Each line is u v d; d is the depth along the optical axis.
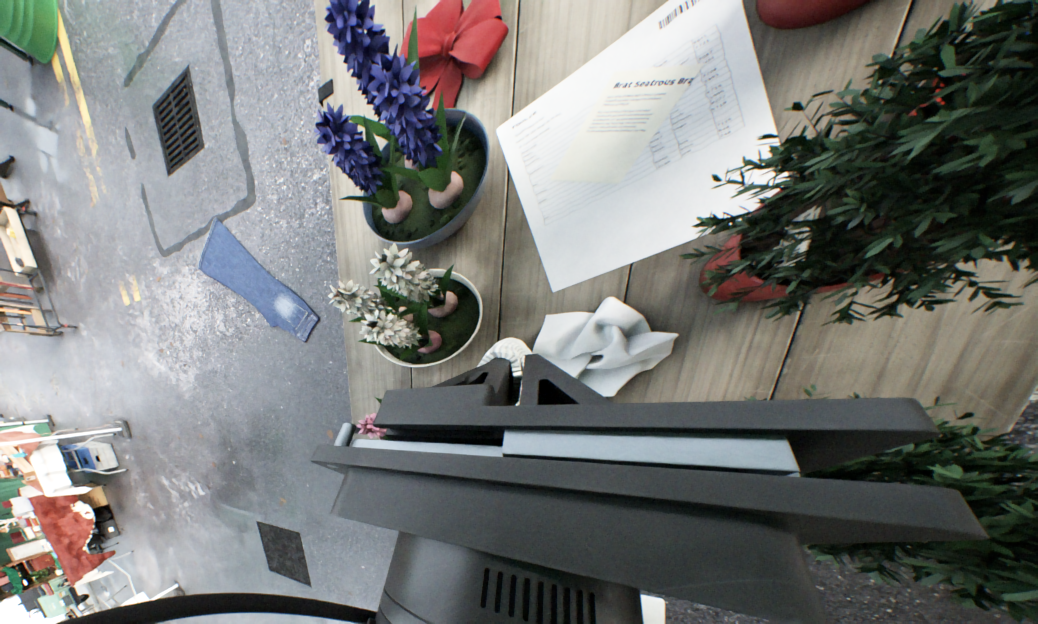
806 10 0.243
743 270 0.225
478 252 0.428
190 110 1.497
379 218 0.419
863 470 0.177
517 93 0.358
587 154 0.342
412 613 0.059
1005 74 0.114
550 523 0.052
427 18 0.361
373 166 0.309
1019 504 0.164
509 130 0.371
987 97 0.119
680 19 0.284
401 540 0.075
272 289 1.544
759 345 0.320
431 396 0.078
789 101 0.269
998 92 0.107
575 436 0.057
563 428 0.058
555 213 0.372
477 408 0.069
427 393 0.079
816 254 0.180
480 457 0.061
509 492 0.058
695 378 0.353
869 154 0.150
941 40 0.127
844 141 0.144
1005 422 0.262
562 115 0.344
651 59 0.300
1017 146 0.105
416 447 0.079
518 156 0.374
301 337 1.535
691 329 0.342
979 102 0.109
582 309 0.387
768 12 0.256
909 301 0.189
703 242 0.319
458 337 0.410
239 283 1.654
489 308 0.442
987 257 0.153
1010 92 0.102
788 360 0.313
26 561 3.795
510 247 0.407
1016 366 0.252
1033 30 0.105
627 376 0.364
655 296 0.349
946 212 0.135
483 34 0.339
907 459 0.161
